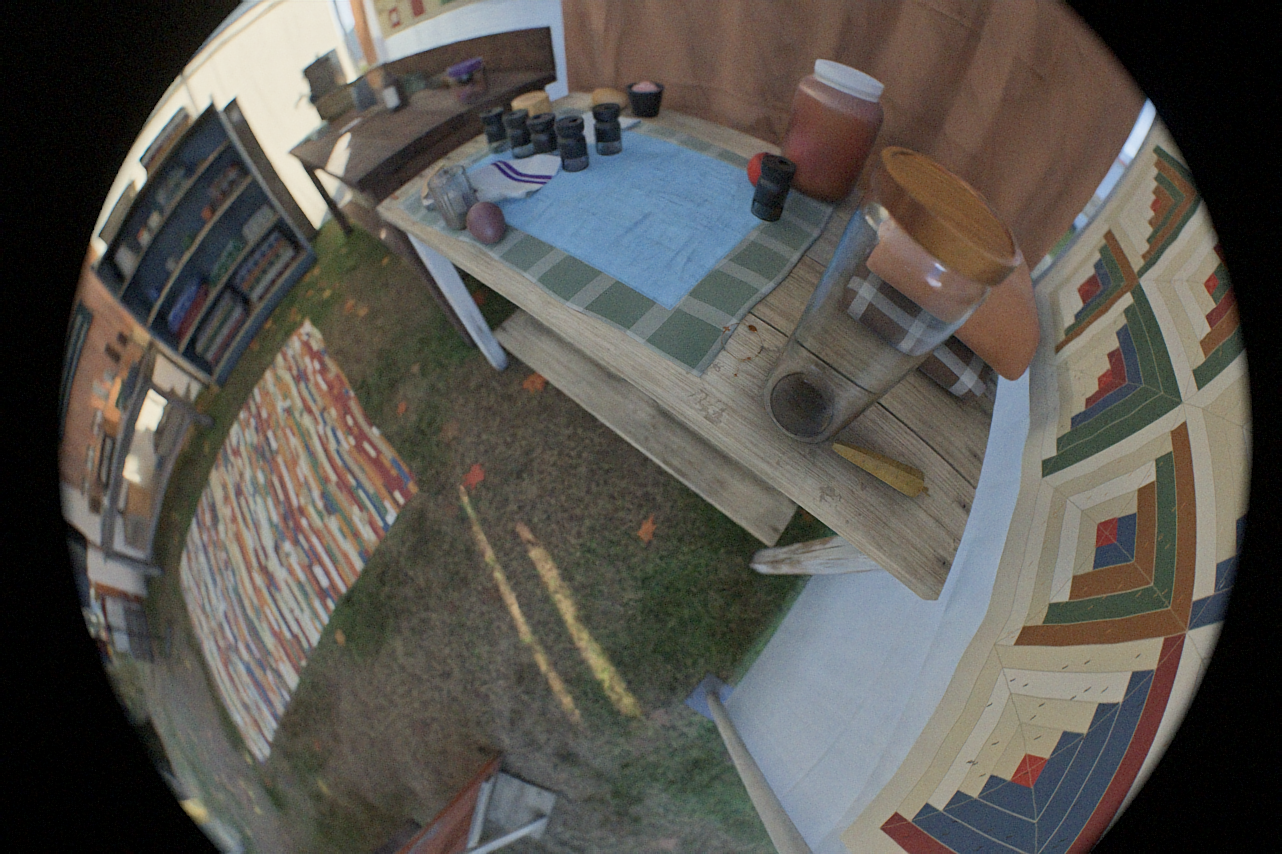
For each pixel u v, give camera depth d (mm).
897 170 132
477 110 621
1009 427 481
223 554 922
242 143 626
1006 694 161
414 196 553
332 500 1069
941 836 99
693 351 415
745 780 439
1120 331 165
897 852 116
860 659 520
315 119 1045
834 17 290
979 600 338
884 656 463
